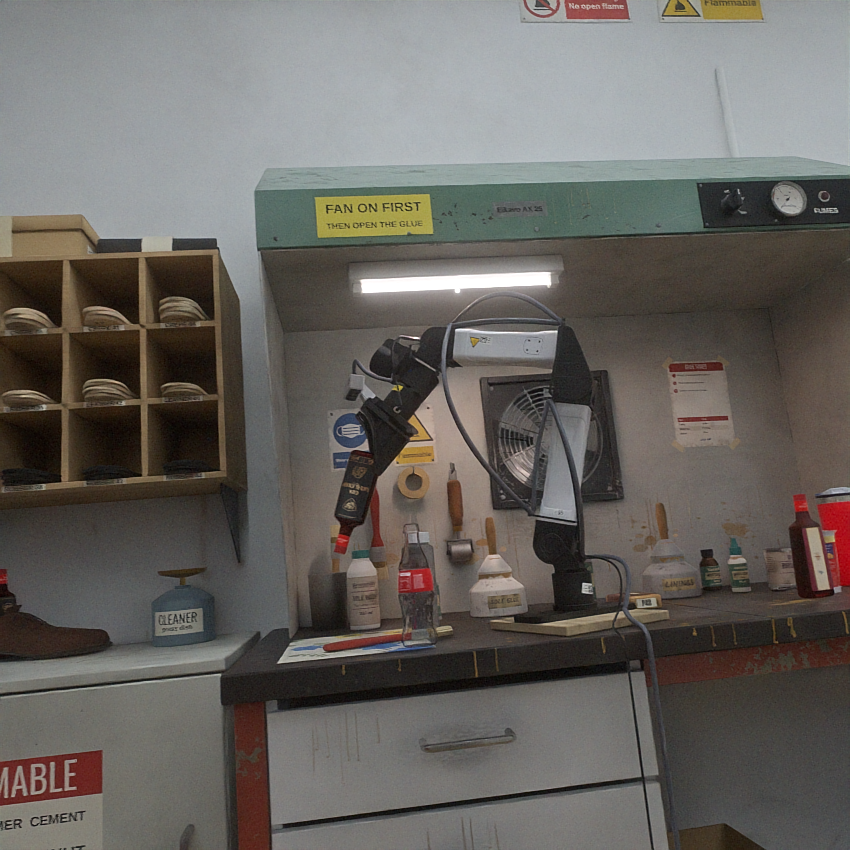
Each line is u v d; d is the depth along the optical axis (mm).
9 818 1043
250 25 1863
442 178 1346
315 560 1550
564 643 979
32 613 1538
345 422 1613
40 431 1514
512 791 973
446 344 1180
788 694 1677
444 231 1248
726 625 1007
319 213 1229
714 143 1944
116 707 1086
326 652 1052
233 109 1813
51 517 1579
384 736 969
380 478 1599
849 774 1656
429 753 971
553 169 1457
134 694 1092
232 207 1762
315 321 1586
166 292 1583
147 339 1396
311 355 1637
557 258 1329
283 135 1814
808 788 1640
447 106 1879
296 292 1408
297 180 1333
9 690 1075
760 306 1765
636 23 1992
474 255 1306
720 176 1347
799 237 1357
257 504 1632
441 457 1623
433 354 1231
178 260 1444
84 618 1547
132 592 1567
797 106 1995
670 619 1097
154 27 1833
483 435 1644
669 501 1660
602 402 1689
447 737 977
